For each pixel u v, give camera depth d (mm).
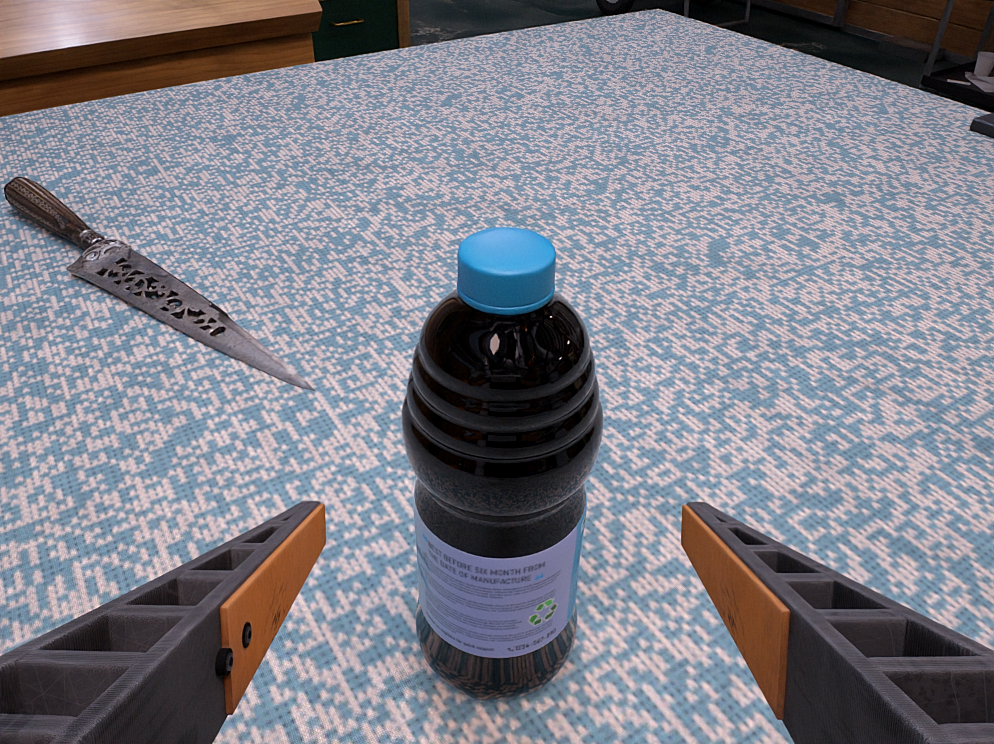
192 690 93
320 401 395
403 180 613
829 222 561
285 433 376
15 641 283
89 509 335
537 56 893
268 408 391
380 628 290
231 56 974
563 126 711
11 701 84
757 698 268
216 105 754
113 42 858
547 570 225
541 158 650
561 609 245
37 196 537
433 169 630
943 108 767
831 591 111
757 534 134
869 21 4042
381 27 2918
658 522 332
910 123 731
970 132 714
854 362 425
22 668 84
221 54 966
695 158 654
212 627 100
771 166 642
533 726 260
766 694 107
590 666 278
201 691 96
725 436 376
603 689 271
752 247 529
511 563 217
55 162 641
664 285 488
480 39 951
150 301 459
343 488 347
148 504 338
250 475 353
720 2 4684
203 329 442
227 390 402
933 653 92
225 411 389
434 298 474
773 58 899
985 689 82
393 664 278
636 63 875
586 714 263
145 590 107
